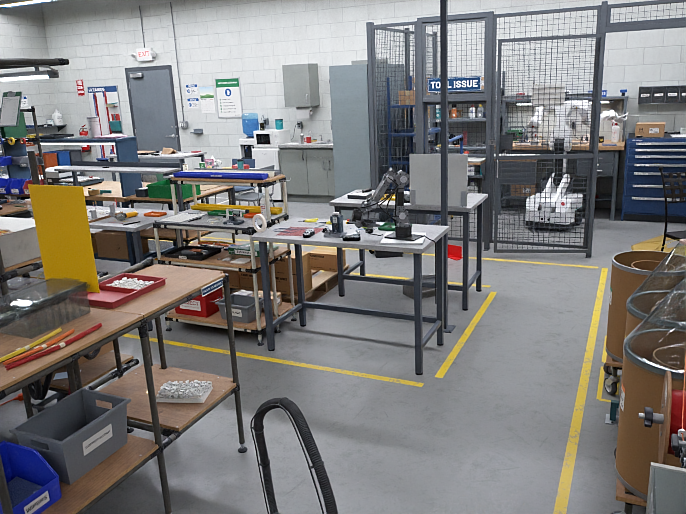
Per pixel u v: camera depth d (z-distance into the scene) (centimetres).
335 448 323.3
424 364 411.9
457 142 877.6
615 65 786.5
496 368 401.5
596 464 299.9
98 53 1131.2
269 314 435.7
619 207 828.4
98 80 1147.8
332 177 931.8
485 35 612.4
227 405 371.8
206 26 1021.5
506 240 659.3
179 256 467.3
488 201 653.7
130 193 601.7
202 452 325.5
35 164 251.6
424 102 660.4
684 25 540.5
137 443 263.7
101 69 1138.0
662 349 247.9
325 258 579.1
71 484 238.4
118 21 1093.6
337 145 712.6
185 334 481.1
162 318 516.7
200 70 1048.7
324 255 578.7
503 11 825.1
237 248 469.1
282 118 1006.9
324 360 425.0
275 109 1008.0
